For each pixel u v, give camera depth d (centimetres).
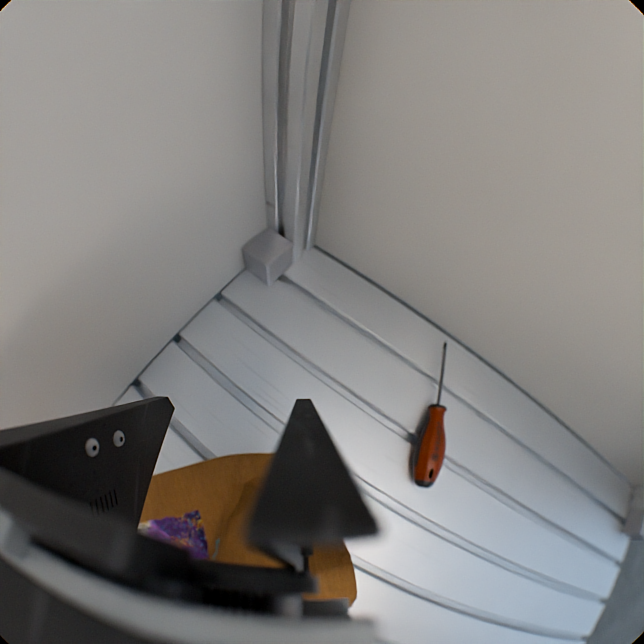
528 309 19.8
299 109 15.2
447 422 24.4
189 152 14.5
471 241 19.4
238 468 20.4
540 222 14.4
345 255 30.4
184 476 19.7
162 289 20.3
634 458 18.7
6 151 5.3
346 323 29.4
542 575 16.6
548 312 18.5
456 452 23.1
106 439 7.5
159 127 11.6
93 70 6.4
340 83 15.5
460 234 19.6
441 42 9.8
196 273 23.0
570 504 20.4
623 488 20.8
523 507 21.2
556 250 14.8
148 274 18.0
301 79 13.2
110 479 7.2
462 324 26.5
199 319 26.5
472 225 18.3
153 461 10.2
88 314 14.7
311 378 25.1
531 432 24.4
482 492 21.4
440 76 11.6
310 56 11.8
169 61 9.0
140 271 17.1
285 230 26.8
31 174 7.0
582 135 8.8
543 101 9.0
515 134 11.6
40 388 12.9
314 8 9.0
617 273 12.1
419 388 25.7
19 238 8.1
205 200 18.6
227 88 13.1
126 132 10.1
